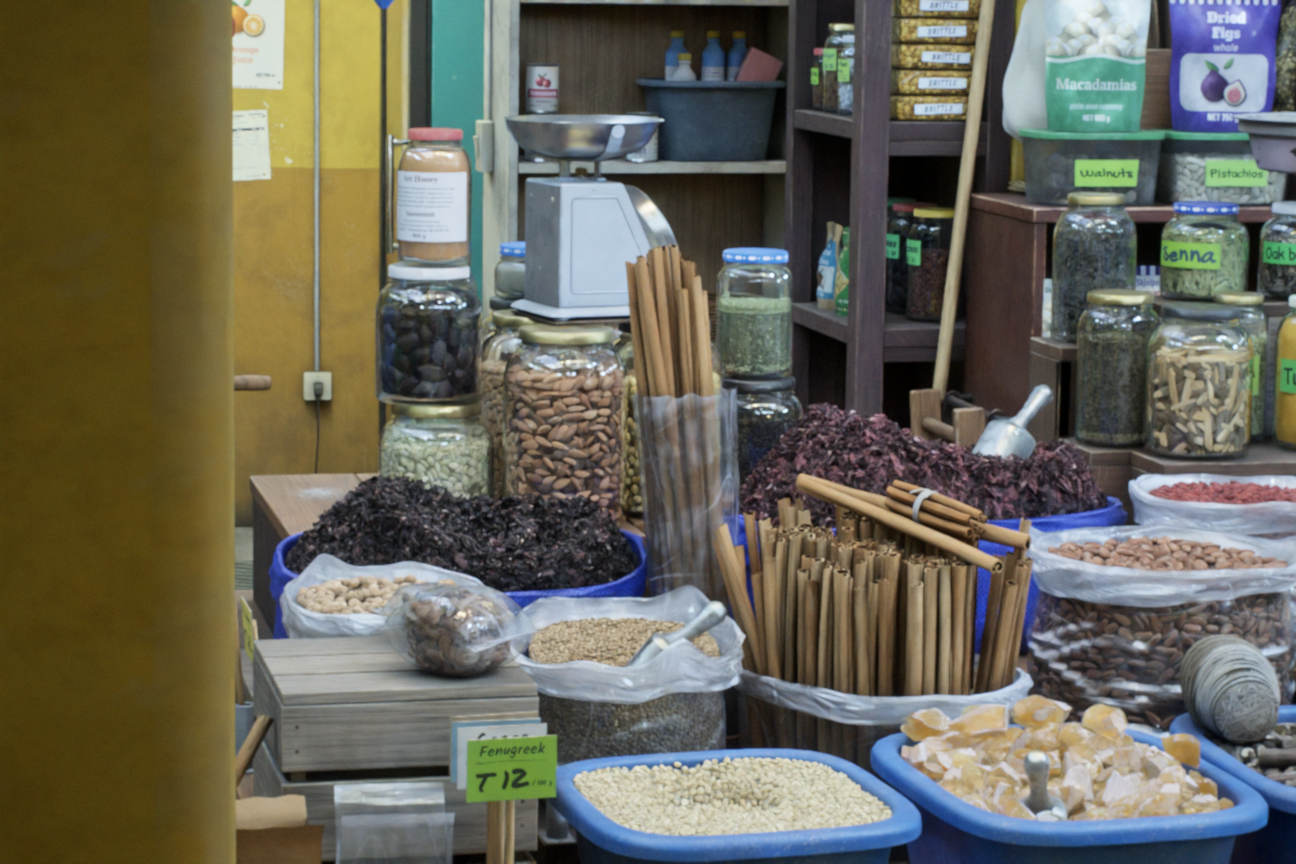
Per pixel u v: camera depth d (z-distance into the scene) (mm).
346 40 9951
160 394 426
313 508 4182
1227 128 5747
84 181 419
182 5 420
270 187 9963
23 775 429
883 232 5956
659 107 7445
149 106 420
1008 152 5989
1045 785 3177
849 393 6020
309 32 9922
